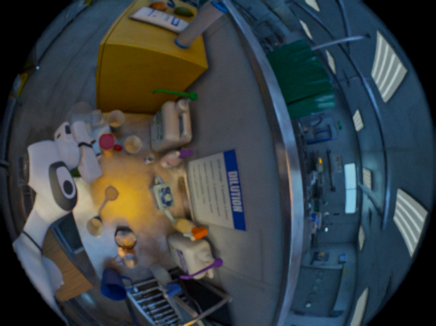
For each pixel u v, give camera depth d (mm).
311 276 2884
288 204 333
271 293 358
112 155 526
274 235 371
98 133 480
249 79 394
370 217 2114
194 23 299
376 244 1187
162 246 617
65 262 216
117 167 538
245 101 418
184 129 504
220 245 562
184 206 733
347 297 1013
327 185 4554
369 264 1128
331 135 6063
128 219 533
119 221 500
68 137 201
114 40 220
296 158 401
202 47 492
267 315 351
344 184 4056
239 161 459
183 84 579
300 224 381
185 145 703
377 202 1712
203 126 584
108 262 398
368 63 753
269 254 382
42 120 509
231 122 470
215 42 484
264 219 398
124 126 577
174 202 584
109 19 828
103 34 877
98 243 397
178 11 371
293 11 2545
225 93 477
